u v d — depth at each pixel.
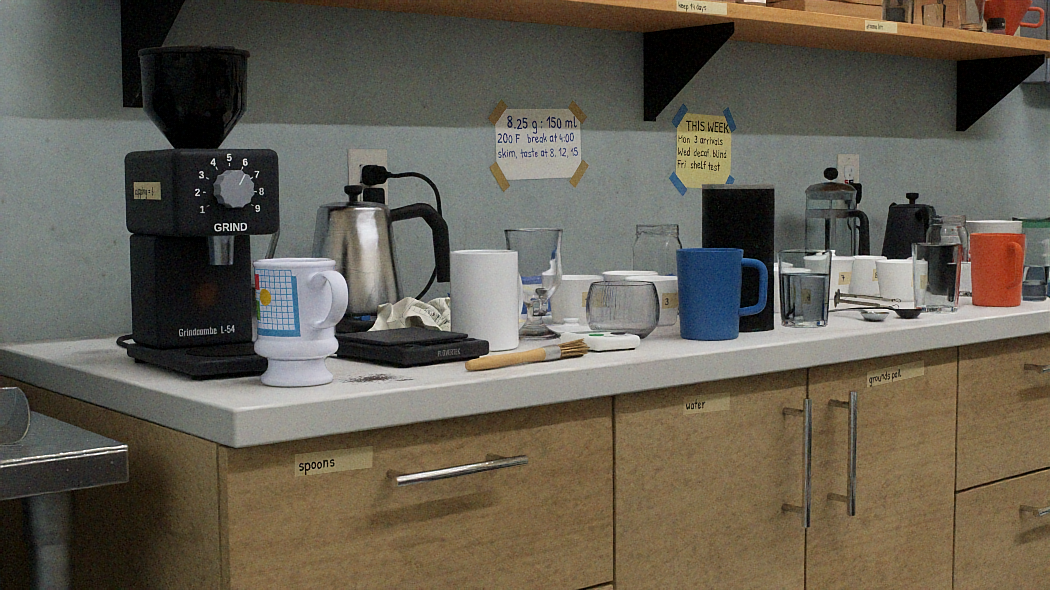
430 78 2.245
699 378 1.672
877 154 3.002
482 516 1.506
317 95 2.114
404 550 1.443
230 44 2.017
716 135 2.675
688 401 1.699
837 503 1.900
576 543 1.596
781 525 1.826
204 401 1.329
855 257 2.512
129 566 1.498
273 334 1.406
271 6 2.055
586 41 2.452
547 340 1.807
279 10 2.064
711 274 1.775
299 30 2.088
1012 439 2.174
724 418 1.743
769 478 1.805
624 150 2.526
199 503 1.353
